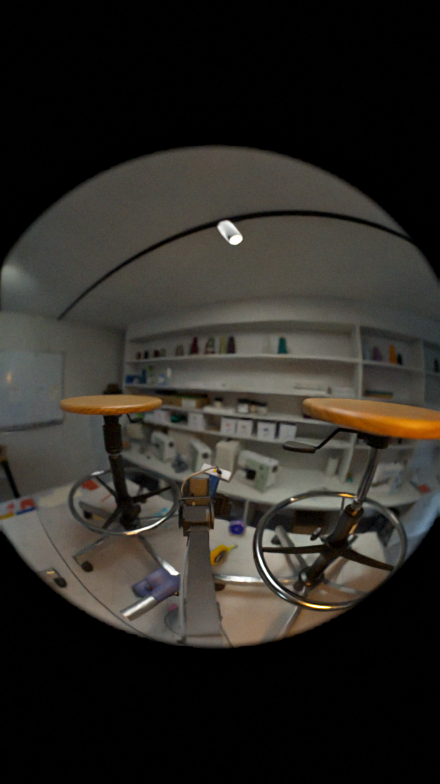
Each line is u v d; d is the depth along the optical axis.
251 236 0.722
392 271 0.515
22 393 1.244
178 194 0.391
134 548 0.478
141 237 0.690
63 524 0.443
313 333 1.627
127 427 2.380
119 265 0.932
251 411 1.845
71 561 0.267
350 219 0.323
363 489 0.226
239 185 0.334
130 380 2.539
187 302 1.777
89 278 0.997
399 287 0.618
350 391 1.316
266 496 1.303
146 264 1.002
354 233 0.414
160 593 0.185
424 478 0.738
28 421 1.330
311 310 1.368
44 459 1.527
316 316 1.354
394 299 0.807
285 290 1.348
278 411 1.848
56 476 1.667
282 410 1.829
